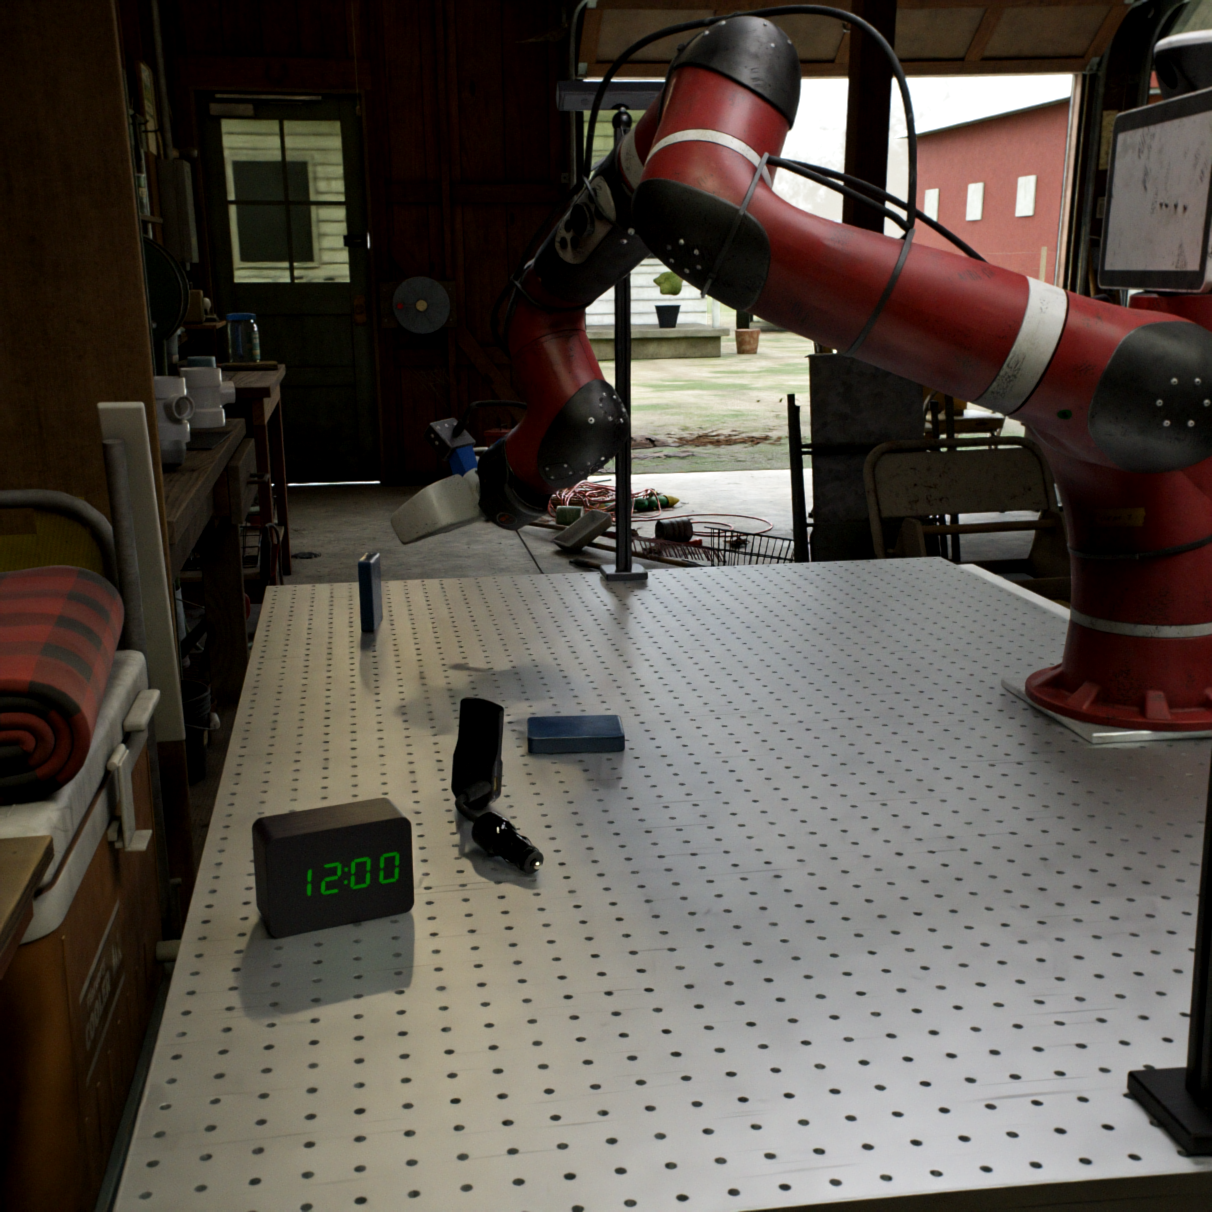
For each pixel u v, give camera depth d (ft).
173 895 6.212
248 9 24.719
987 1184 2.403
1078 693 4.684
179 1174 2.452
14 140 5.948
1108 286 4.826
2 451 6.223
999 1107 2.612
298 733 4.683
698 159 3.752
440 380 26.620
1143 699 4.598
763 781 4.203
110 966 4.584
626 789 4.150
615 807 4.015
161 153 22.812
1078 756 4.396
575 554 20.263
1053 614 6.115
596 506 23.200
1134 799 4.053
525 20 25.381
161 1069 2.762
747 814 3.956
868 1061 2.753
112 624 4.867
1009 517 22.653
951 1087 2.671
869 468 10.758
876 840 3.775
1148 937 3.248
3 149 5.950
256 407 15.577
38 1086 3.921
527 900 3.441
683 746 4.529
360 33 25.049
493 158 25.839
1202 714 4.570
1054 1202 2.422
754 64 3.884
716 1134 2.531
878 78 12.352
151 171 22.121
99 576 5.216
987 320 3.753
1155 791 4.112
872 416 12.735
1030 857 3.668
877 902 3.416
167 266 13.756
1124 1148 2.502
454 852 3.724
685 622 6.052
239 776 4.300
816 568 7.074
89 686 4.095
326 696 5.083
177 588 14.266
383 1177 2.428
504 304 26.467
